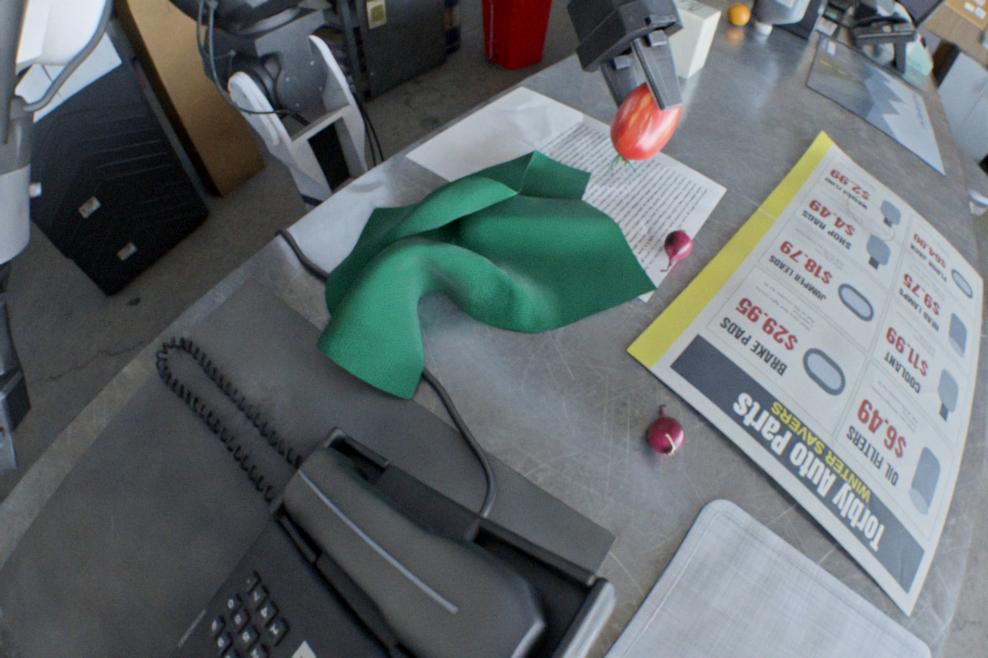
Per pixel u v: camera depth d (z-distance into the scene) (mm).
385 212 407
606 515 274
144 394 301
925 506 260
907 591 226
